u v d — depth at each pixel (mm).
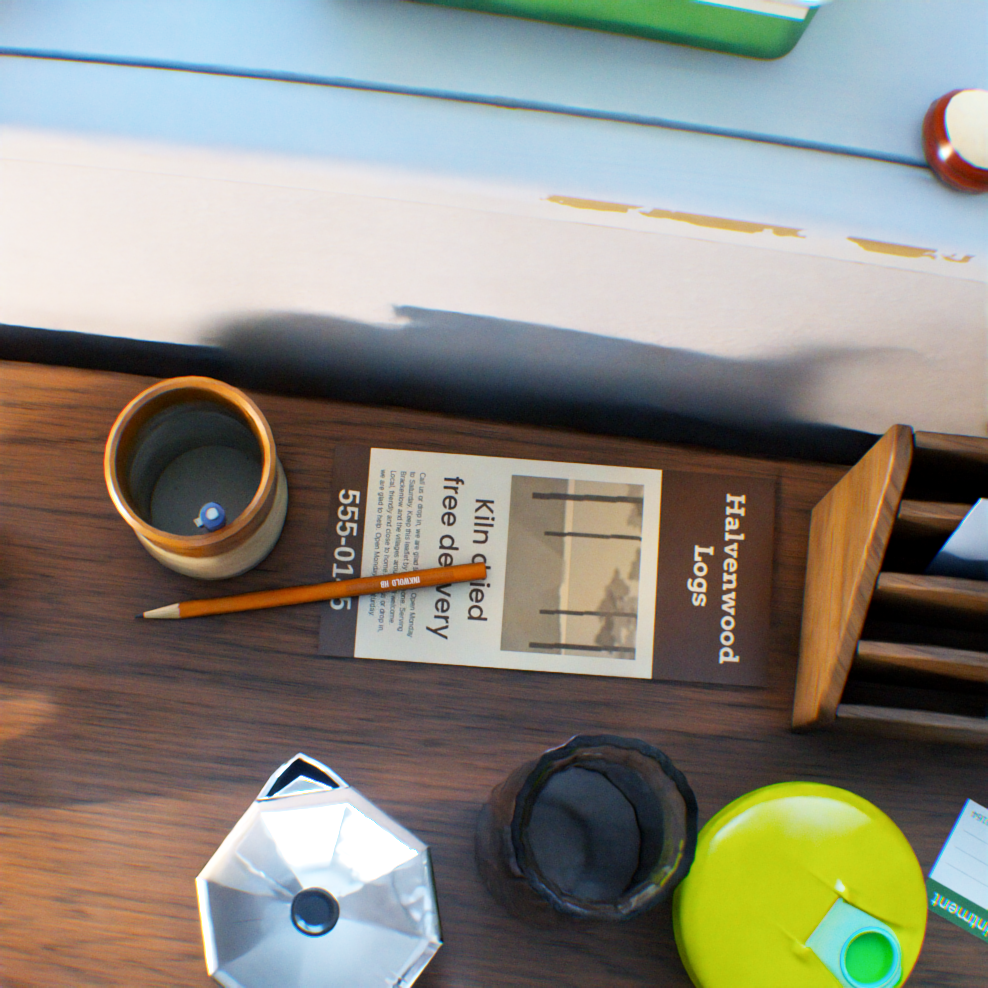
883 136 601
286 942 722
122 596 892
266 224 745
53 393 908
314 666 889
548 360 881
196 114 597
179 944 865
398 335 872
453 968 867
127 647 888
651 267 739
